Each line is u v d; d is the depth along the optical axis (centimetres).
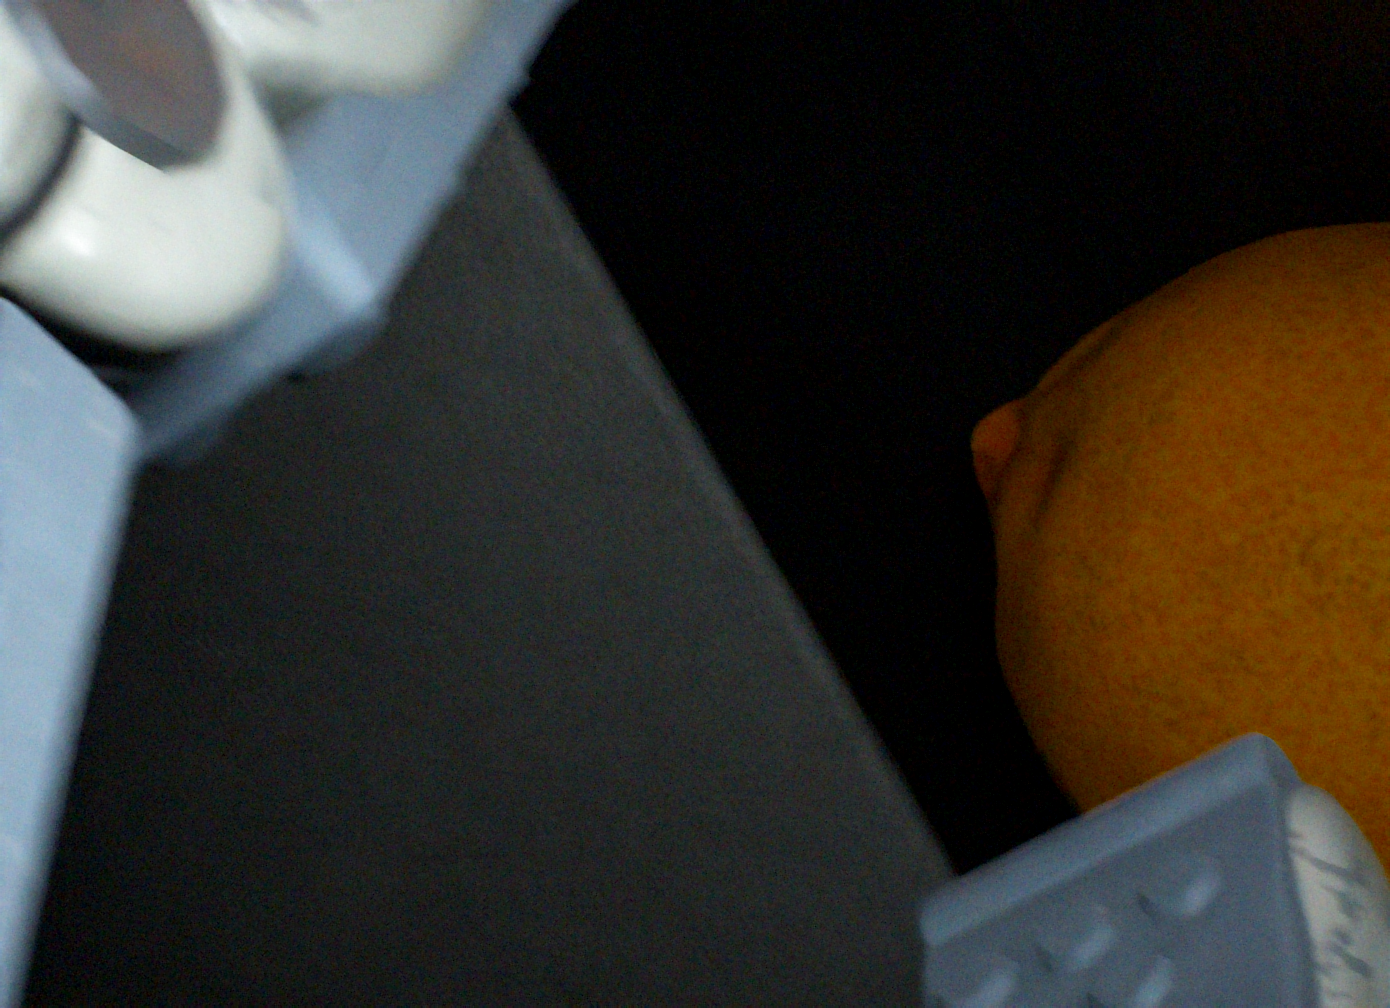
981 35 27.9
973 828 35.6
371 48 6.4
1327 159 27.2
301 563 37.7
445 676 38.0
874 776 35.8
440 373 34.2
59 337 5.1
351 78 6.3
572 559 35.4
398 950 42.9
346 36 6.3
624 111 30.4
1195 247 28.5
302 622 38.5
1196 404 23.5
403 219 6.2
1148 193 28.3
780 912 38.4
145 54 5.3
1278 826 9.8
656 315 32.1
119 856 44.4
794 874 37.7
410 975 43.2
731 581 34.5
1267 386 23.2
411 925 42.3
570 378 33.3
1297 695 22.6
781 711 35.7
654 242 31.4
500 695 37.8
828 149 29.6
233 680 40.0
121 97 5.1
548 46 30.2
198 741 41.4
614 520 34.6
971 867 36.1
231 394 6.1
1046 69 27.8
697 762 37.0
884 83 28.7
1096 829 10.3
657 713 36.7
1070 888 10.2
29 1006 49.0
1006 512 25.7
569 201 31.5
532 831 39.5
